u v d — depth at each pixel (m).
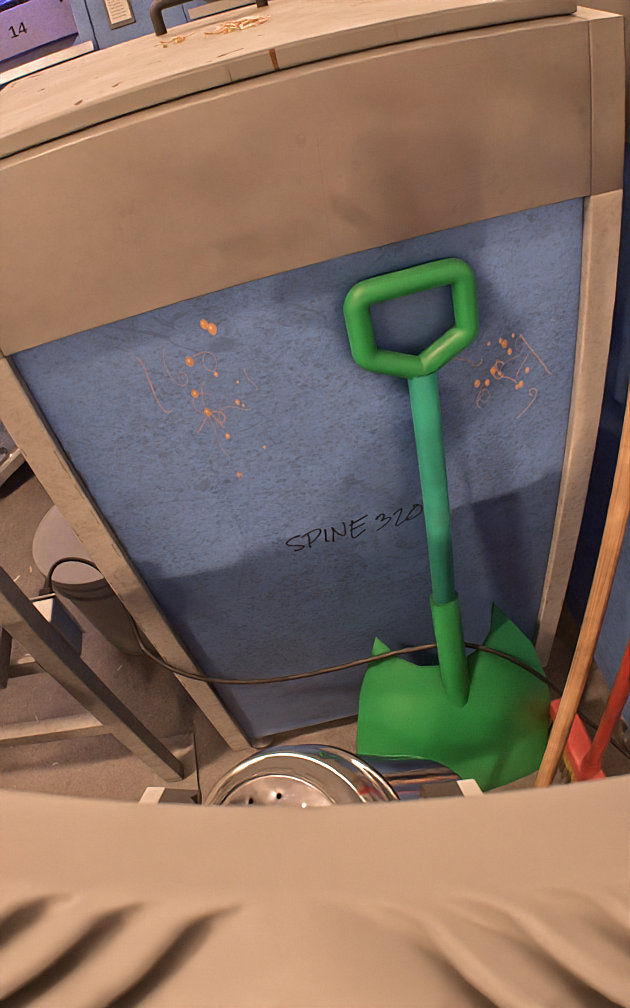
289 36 0.504
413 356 0.635
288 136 0.498
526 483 0.815
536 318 0.651
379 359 0.623
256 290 0.596
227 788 0.161
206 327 0.585
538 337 0.667
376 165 0.520
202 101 0.473
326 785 0.145
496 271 0.610
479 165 0.527
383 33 0.478
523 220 0.578
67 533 1.411
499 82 0.482
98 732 1.067
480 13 0.471
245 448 0.715
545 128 0.510
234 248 0.554
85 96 0.517
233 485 0.748
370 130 0.501
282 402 0.681
